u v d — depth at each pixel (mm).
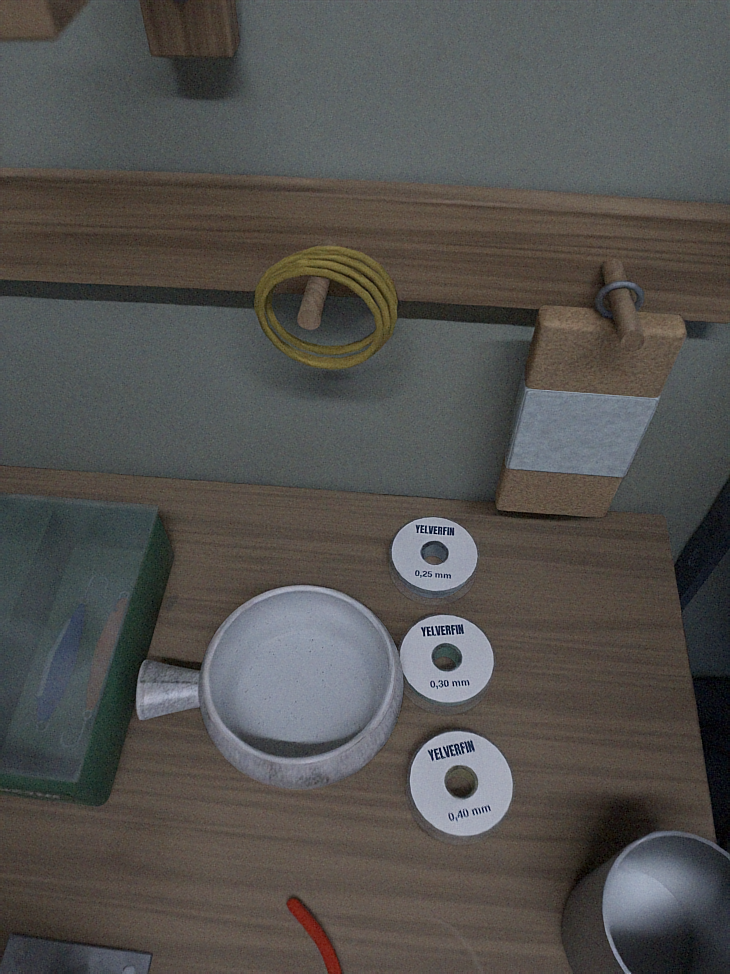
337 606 532
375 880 460
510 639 557
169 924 444
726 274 410
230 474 646
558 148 385
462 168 399
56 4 191
